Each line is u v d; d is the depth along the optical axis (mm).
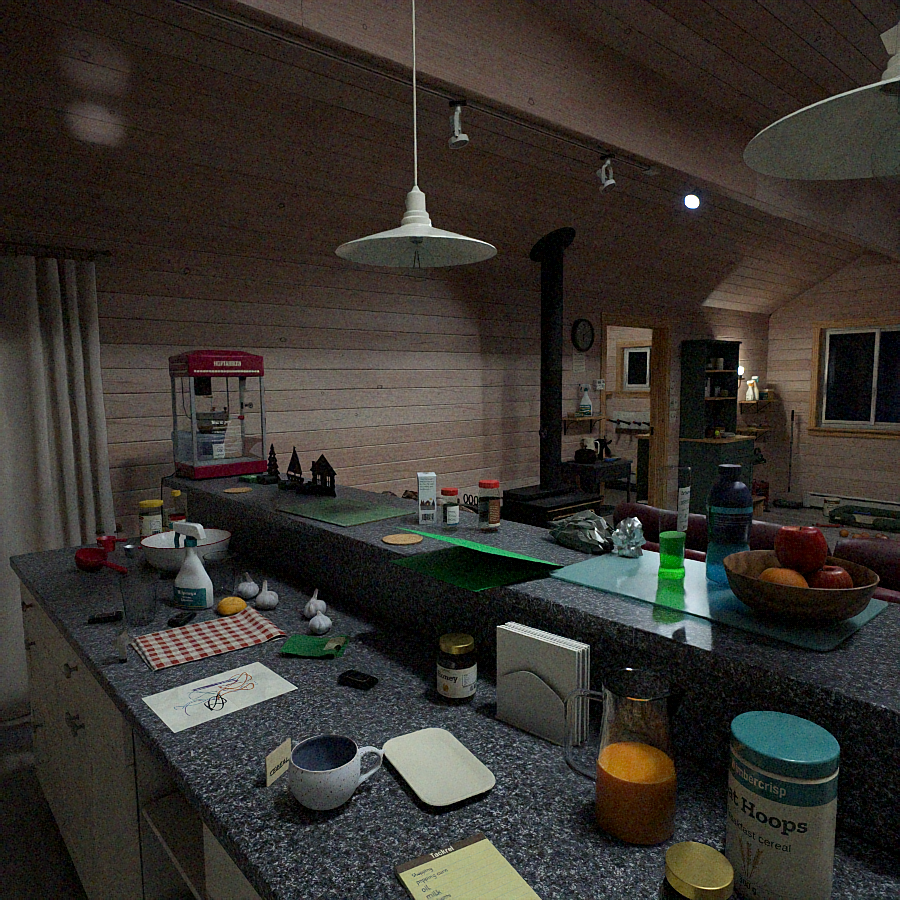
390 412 4251
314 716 1172
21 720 2958
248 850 839
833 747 730
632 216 4627
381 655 1429
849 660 921
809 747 730
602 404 5707
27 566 2153
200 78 2564
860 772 847
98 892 1680
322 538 1783
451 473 4640
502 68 2687
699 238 5296
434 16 2444
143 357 3244
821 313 7304
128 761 1370
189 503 2640
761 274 6476
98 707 1508
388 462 4277
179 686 1292
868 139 1039
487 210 3984
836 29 3562
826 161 1088
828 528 6532
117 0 2206
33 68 2315
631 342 9134
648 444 7134
